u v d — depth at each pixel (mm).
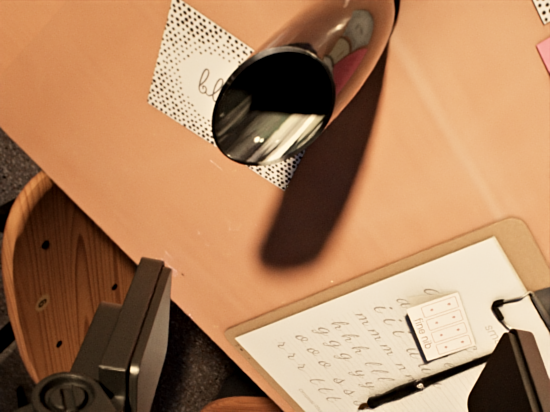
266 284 590
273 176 497
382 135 446
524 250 478
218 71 445
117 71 469
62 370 848
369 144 454
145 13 430
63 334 815
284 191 506
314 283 571
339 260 542
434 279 520
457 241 489
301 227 528
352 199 493
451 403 630
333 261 545
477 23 376
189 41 435
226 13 414
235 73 292
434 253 504
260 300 608
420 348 585
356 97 431
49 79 492
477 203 464
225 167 505
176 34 434
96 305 858
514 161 432
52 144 539
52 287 743
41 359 796
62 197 651
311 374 661
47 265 708
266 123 334
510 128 416
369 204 492
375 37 305
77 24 451
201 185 525
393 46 399
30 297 711
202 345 1957
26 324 732
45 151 547
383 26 313
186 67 450
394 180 470
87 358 129
